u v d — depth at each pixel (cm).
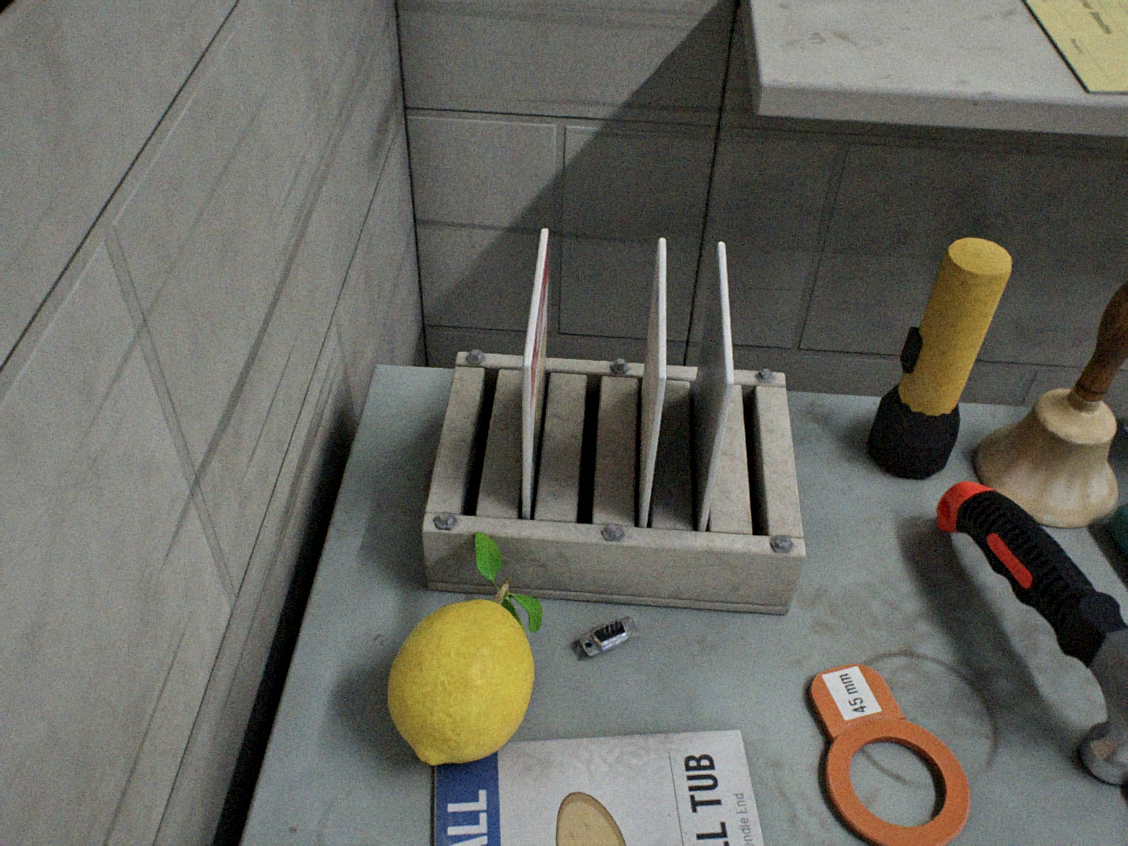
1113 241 88.9
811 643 55.7
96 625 36.6
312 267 60.9
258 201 50.7
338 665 54.0
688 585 55.5
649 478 51.6
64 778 35.0
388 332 84.3
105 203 35.2
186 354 43.0
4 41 28.8
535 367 50.6
